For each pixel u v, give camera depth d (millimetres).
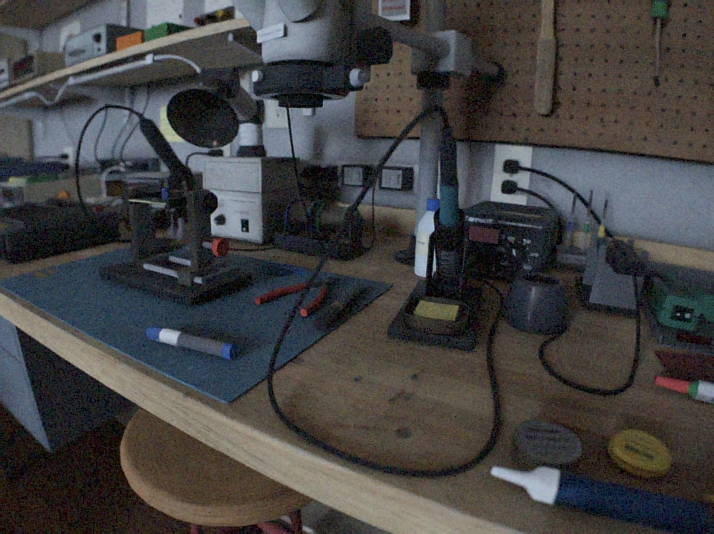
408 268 641
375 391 318
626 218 668
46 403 651
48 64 1026
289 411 291
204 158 774
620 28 574
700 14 501
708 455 222
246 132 761
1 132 1561
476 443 257
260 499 421
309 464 250
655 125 586
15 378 660
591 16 592
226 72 569
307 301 495
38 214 645
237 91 602
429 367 353
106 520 995
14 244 611
